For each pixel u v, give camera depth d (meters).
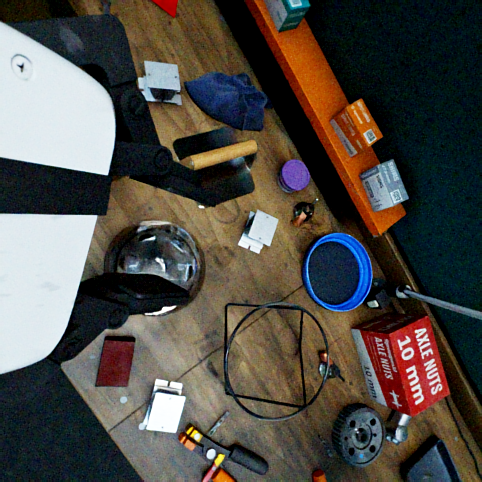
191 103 0.655
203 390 0.616
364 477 0.733
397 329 0.654
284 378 0.680
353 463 0.693
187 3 0.671
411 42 0.481
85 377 0.545
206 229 0.645
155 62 0.583
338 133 0.599
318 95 0.596
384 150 0.617
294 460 0.673
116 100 0.115
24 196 0.083
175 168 0.146
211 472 0.594
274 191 0.709
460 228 0.578
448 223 0.592
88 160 0.098
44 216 0.091
